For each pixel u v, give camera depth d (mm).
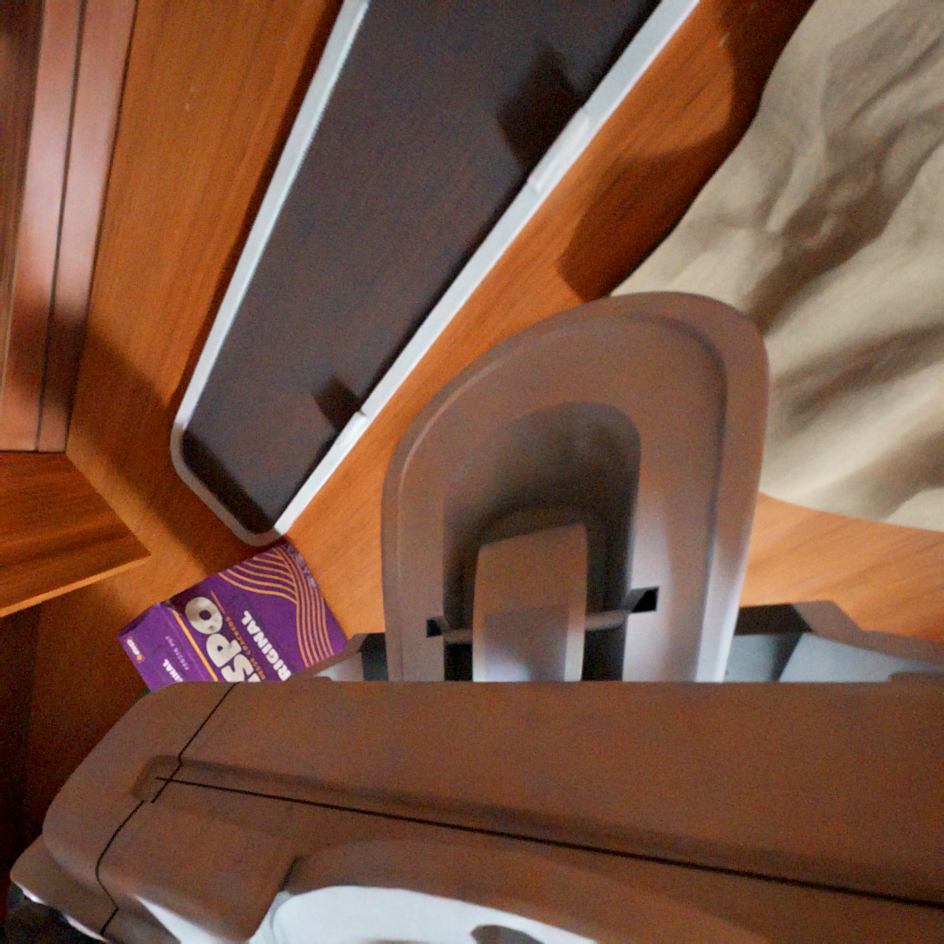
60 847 89
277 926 68
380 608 392
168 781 97
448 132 234
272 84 268
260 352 343
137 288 380
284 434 367
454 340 276
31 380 443
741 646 83
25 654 845
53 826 96
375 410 314
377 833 67
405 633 117
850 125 159
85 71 299
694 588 82
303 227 293
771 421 213
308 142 269
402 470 110
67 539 472
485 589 97
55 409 484
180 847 75
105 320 413
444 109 231
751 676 85
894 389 183
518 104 217
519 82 214
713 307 76
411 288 274
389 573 114
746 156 188
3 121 142
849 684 58
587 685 74
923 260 164
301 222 292
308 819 74
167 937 77
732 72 184
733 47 181
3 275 178
